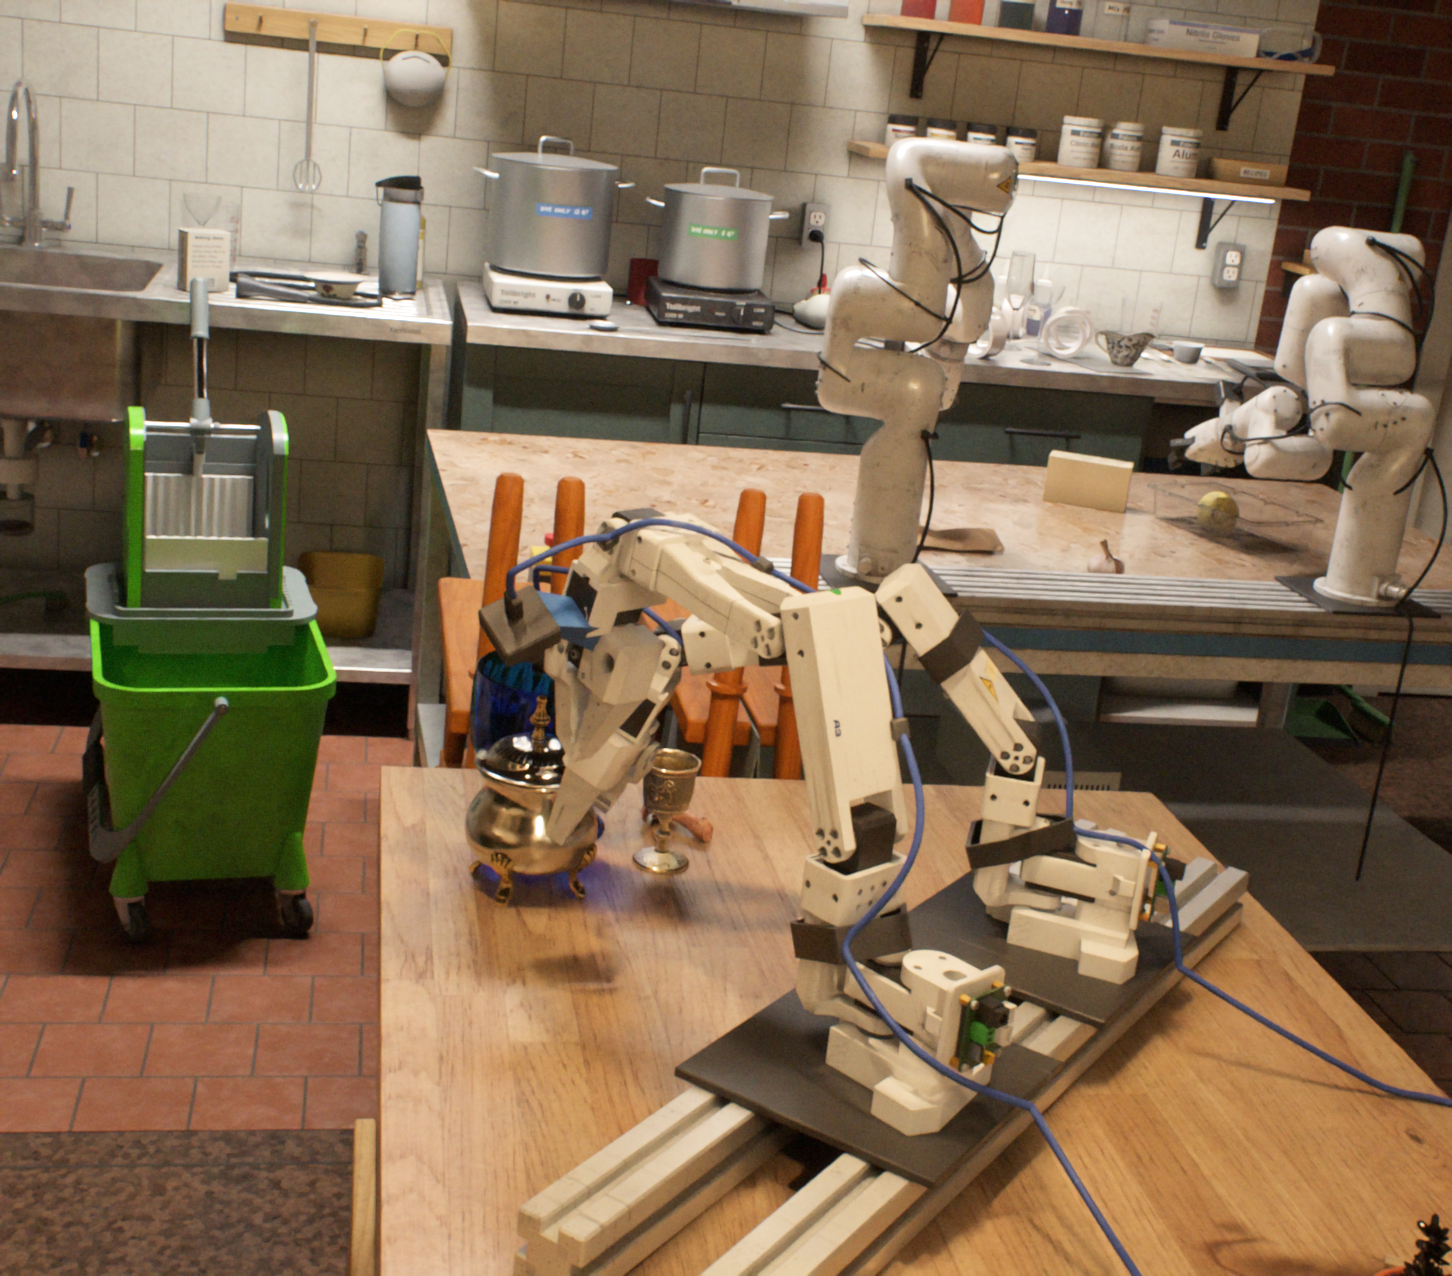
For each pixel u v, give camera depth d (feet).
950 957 3.394
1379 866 11.160
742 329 13.665
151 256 13.904
